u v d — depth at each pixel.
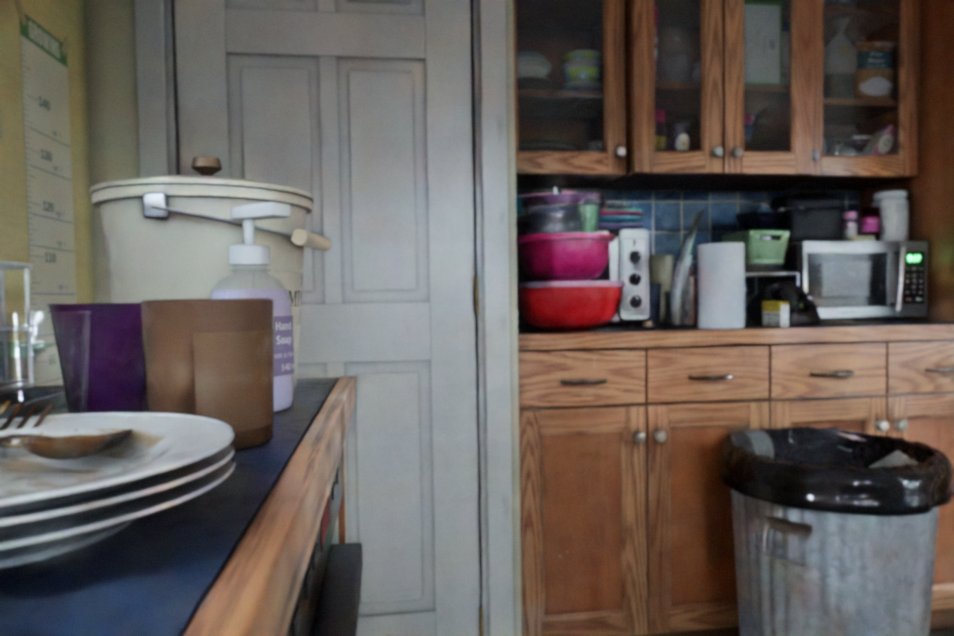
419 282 1.687
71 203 1.471
